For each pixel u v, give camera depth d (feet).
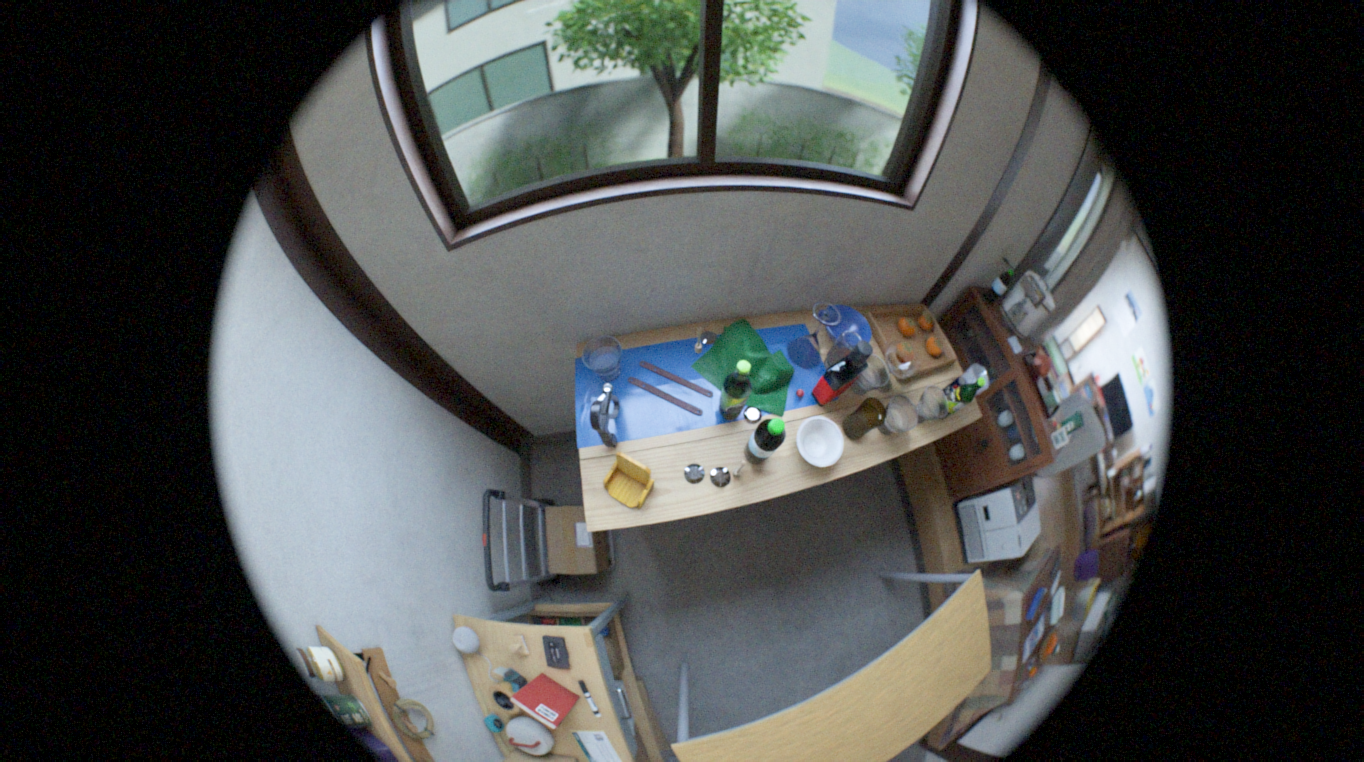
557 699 1.392
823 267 2.563
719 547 4.386
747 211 1.929
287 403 0.604
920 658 1.589
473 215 1.538
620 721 1.605
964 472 3.400
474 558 2.602
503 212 1.618
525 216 1.559
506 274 1.933
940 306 3.478
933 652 1.584
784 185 1.734
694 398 2.603
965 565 3.131
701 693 3.159
